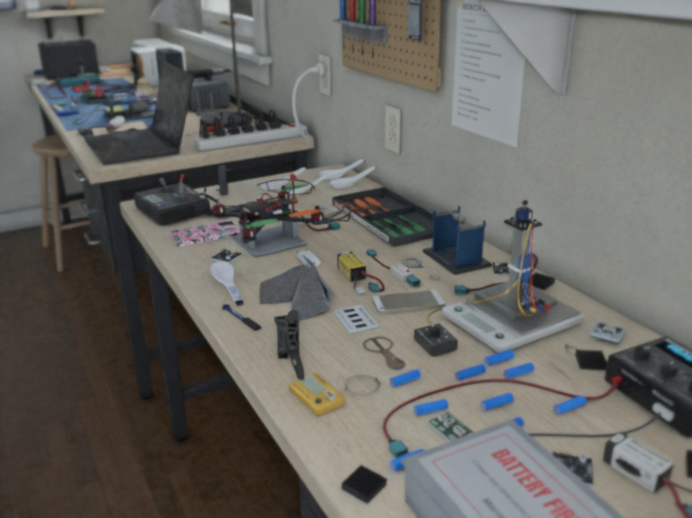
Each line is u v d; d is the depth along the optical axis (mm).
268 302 1250
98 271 3140
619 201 1165
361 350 1105
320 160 2186
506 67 1338
